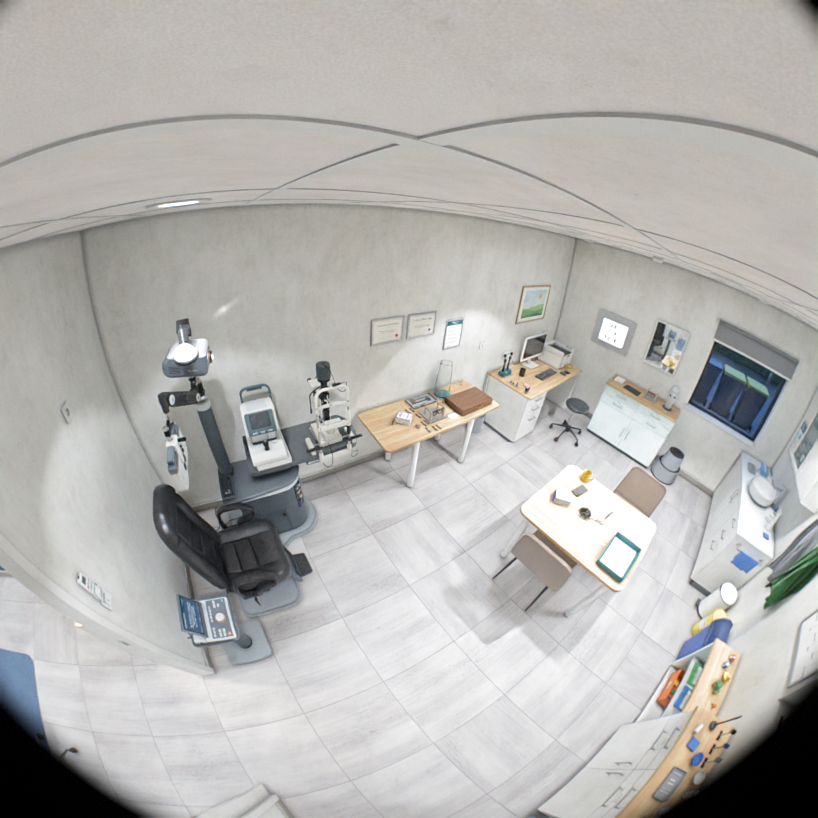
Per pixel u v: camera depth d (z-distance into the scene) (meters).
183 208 1.137
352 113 0.146
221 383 1.986
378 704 0.997
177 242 1.467
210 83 0.081
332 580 1.893
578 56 0.054
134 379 1.579
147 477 1.650
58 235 0.797
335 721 0.841
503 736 0.705
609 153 0.137
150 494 1.591
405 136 0.190
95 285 1.225
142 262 1.377
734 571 1.013
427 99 0.120
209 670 0.919
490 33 0.055
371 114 0.148
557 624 1.483
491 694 1.037
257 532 1.709
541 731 0.676
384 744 0.708
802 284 0.171
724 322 2.166
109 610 0.523
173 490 1.262
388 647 1.417
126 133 0.099
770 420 1.650
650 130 0.080
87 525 0.698
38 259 0.645
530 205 0.623
